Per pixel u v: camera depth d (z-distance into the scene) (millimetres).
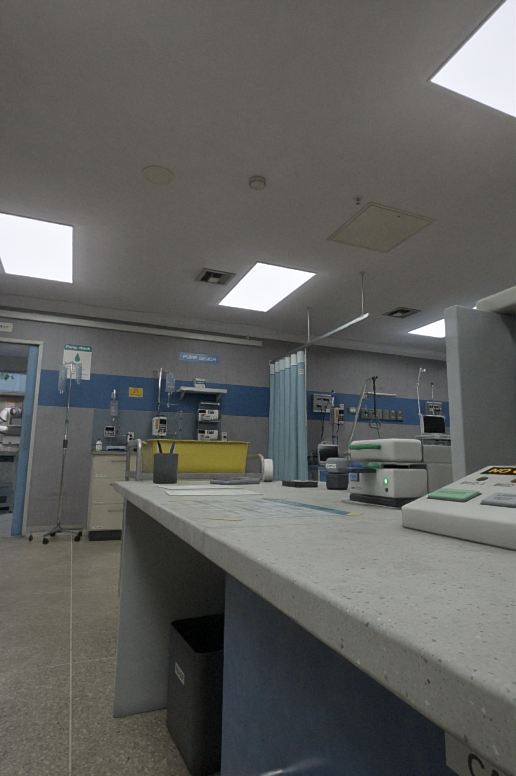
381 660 215
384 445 795
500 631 208
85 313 5355
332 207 3210
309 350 6489
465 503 487
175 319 5727
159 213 3316
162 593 1553
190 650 1261
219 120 2403
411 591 271
